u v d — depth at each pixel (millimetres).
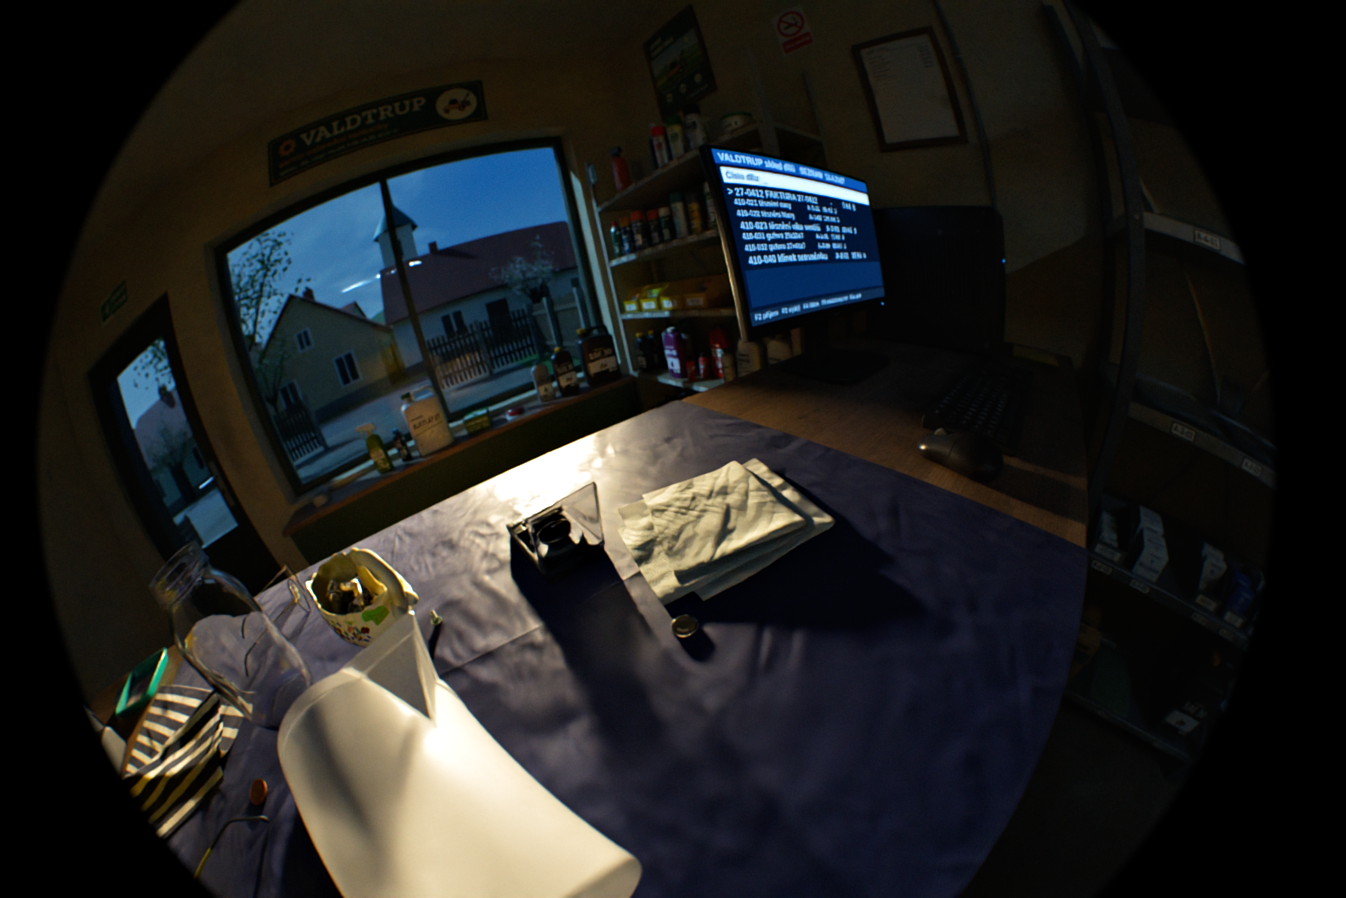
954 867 58
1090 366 510
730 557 293
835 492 348
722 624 245
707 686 203
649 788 149
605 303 2018
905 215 627
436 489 1566
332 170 935
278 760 128
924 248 632
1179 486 282
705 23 842
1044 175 390
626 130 1618
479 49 948
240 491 1101
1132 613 433
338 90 716
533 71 1226
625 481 453
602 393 1908
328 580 277
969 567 218
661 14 927
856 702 166
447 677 229
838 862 89
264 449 1181
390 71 807
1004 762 92
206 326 785
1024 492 261
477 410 1727
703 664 218
